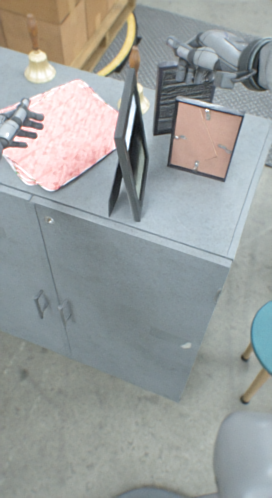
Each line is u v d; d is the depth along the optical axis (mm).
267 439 271
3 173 1048
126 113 815
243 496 247
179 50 690
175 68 978
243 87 2858
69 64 2673
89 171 1056
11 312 1665
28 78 1230
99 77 1247
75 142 1093
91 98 1178
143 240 961
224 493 262
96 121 1134
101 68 2874
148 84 2814
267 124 1151
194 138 974
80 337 1598
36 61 1196
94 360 1743
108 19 2951
